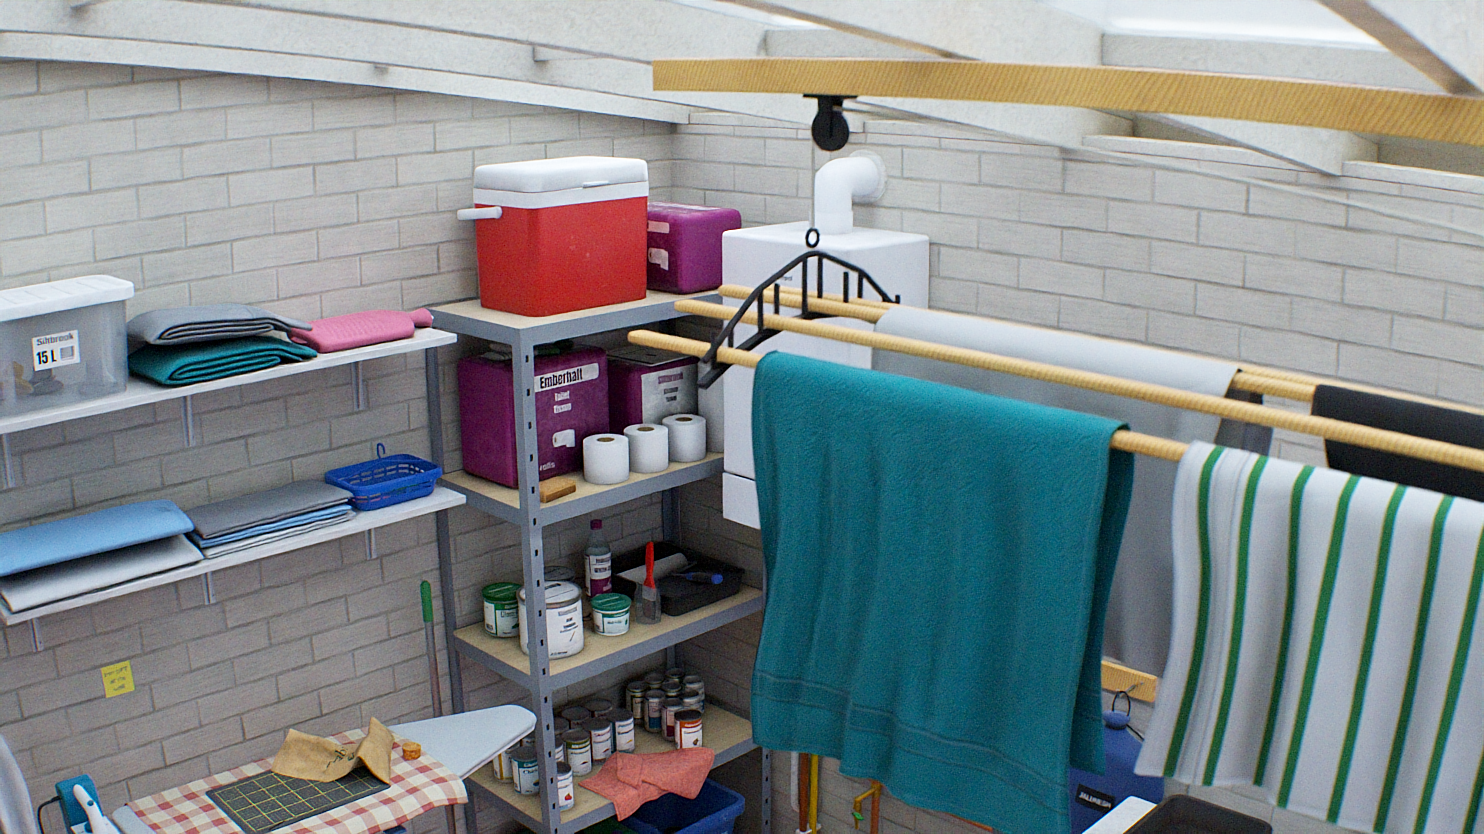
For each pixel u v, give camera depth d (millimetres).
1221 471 1187
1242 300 2675
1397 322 2432
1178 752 1271
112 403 2498
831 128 1671
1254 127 2138
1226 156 2658
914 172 3217
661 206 3562
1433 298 2367
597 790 3536
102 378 2543
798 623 1608
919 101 2477
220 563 2730
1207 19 1558
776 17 2082
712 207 3528
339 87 3030
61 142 2565
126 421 2791
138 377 2698
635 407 3534
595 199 3202
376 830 2710
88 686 2800
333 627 3270
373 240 3176
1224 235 2677
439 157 3265
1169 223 2764
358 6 1649
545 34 1867
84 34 1948
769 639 1648
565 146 3534
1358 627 1103
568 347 3435
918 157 3201
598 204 3213
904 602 1485
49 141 2544
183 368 2602
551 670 3298
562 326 3111
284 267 3017
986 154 3062
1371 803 1117
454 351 3401
